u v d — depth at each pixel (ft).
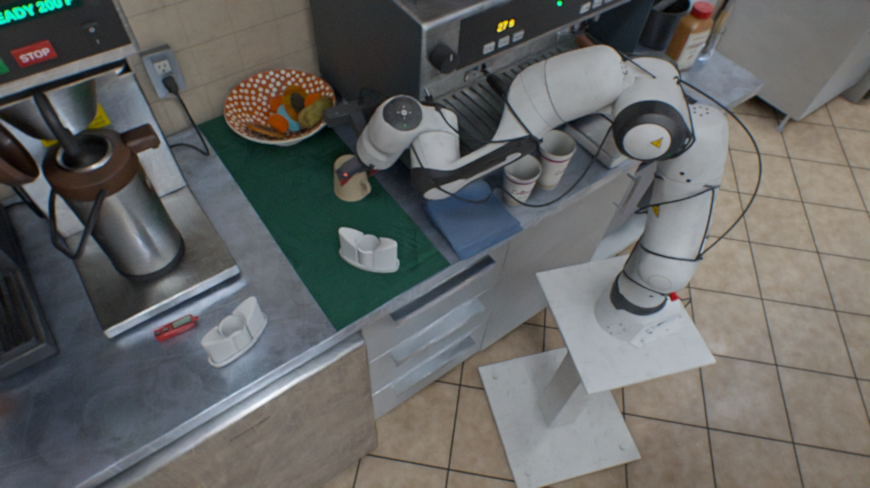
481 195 4.457
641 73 2.930
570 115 3.013
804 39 8.539
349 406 4.628
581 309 4.591
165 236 3.642
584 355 4.350
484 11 3.474
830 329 7.366
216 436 3.540
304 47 4.959
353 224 4.291
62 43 2.232
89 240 3.937
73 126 2.750
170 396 3.449
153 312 3.683
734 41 9.442
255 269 4.017
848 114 9.982
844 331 7.359
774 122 9.758
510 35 3.788
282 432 4.149
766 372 6.959
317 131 4.450
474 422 6.412
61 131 2.402
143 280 3.759
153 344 3.643
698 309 7.447
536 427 6.371
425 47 3.398
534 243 5.063
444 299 4.698
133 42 2.406
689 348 4.430
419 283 4.015
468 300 5.063
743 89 5.512
